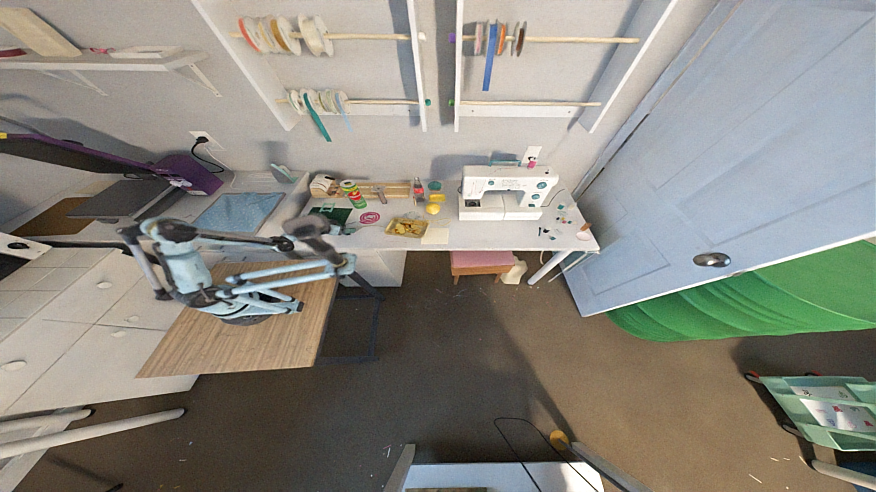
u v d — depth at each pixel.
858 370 1.319
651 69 0.810
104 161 0.826
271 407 1.173
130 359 0.944
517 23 0.637
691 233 0.810
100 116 0.957
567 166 1.226
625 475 0.794
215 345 0.704
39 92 0.869
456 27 0.642
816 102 0.530
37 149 0.726
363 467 1.034
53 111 0.937
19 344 0.700
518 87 0.863
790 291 0.726
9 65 0.636
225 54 0.763
